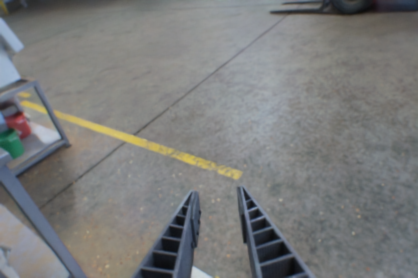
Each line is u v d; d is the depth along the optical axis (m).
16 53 6.270
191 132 2.399
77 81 3.996
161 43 4.934
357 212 1.487
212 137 2.285
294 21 4.687
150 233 1.598
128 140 2.459
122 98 3.237
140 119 2.744
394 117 2.105
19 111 2.632
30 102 3.619
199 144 2.234
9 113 2.477
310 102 2.480
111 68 4.231
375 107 2.253
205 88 3.086
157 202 1.788
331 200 1.578
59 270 1.190
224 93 2.908
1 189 2.177
